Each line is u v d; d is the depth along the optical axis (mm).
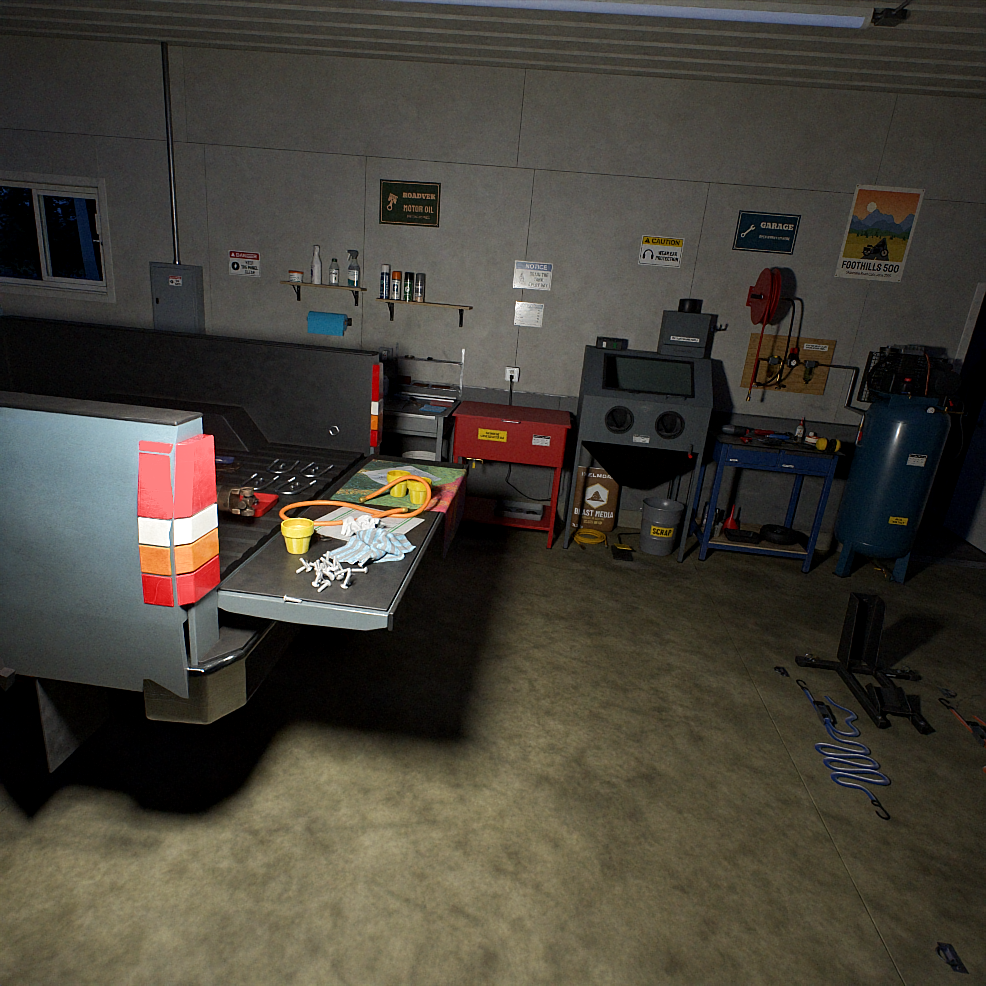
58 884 1923
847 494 4665
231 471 2901
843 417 4884
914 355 4292
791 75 4094
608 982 1788
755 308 4555
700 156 4462
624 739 2774
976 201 4371
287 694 2868
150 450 1585
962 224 4420
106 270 5120
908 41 3444
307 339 5132
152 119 4760
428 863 2102
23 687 2620
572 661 3324
